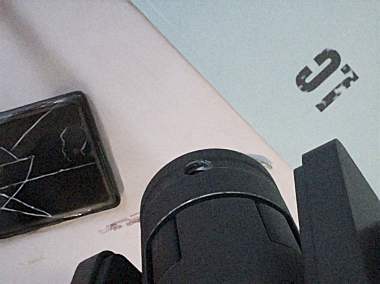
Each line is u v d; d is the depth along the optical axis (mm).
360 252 51
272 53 274
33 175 306
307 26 271
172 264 70
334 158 64
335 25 272
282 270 64
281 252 67
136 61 300
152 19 265
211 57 273
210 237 70
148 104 308
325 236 55
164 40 298
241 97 280
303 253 57
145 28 295
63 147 302
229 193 79
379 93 284
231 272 63
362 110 287
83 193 311
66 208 313
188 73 304
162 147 317
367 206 65
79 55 297
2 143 299
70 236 331
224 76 276
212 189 80
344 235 54
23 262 334
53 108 294
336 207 58
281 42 273
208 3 264
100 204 314
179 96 308
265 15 268
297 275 64
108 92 305
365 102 285
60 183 308
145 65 301
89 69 300
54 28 292
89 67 300
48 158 303
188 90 307
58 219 315
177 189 83
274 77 278
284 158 292
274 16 268
